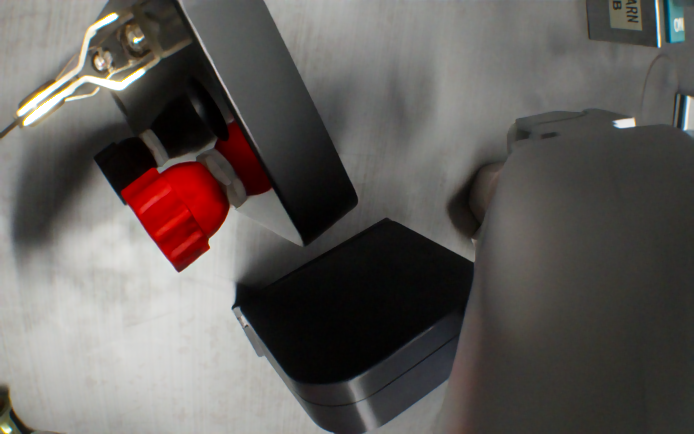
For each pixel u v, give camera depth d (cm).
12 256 13.6
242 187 7.7
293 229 6.9
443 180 22.3
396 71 19.3
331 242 20.1
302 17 16.6
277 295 18.4
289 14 16.3
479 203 22.7
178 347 17.9
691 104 33.0
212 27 5.3
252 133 6.0
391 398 14.8
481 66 21.5
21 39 11.8
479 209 22.9
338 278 18.3
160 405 18.2
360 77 18.5
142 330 16.9
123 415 17.4
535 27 22.6
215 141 7.2
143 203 7.2
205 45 5.3
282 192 6.5
